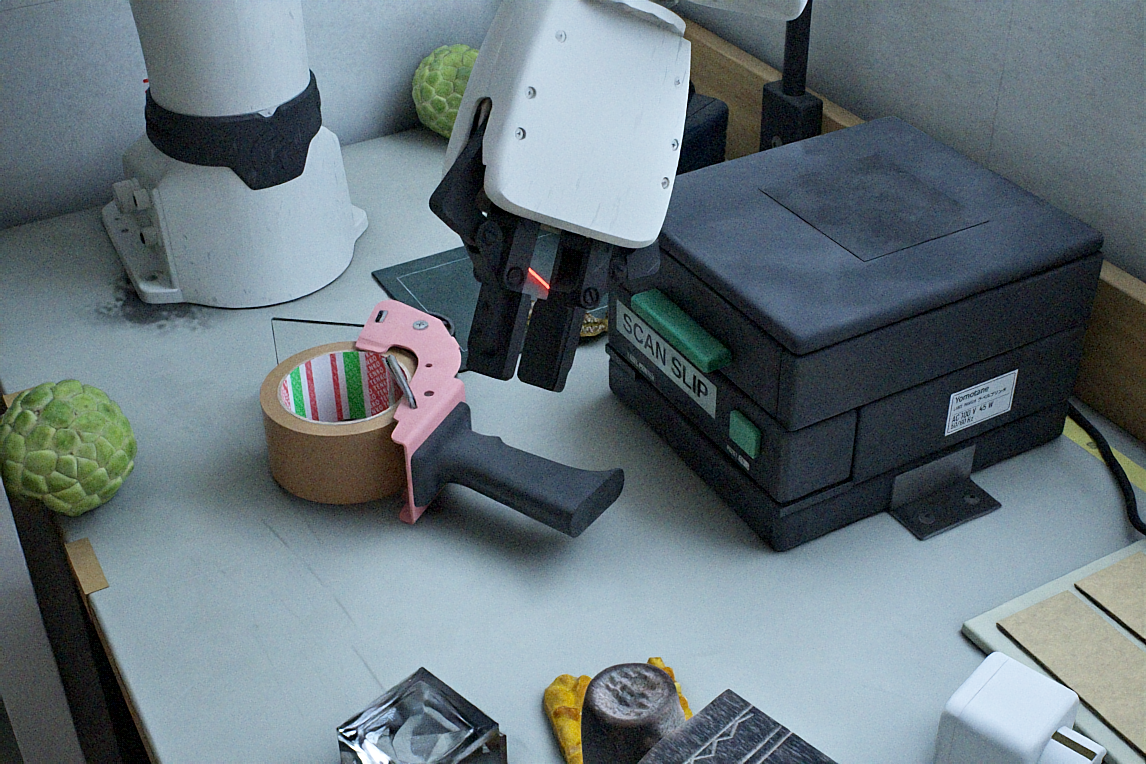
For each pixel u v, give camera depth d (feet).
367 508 2.841
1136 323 2.888
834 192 2.857
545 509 2.635
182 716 2.412
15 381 3.218
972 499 2.807
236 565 2.713
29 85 3.693
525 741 2.356
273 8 3.160
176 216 3.362
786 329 2.471
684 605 2.606
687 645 2.526
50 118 3.760
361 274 3.569
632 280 2.904
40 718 2.977
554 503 2.627
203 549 2.751
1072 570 2.664
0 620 2.813
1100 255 2.737
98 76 3.768
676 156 2.228
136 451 2.829
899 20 3.395
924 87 3.386
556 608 2.606
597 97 2.114
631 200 2.189
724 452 2.807
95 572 2.701
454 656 2.513
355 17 4.039
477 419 3.074
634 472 2.919
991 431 2.854
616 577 2.669
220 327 3.384
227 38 3.131
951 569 2.672
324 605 2.622
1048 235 2.709
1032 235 2.710
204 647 2.541
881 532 2.758
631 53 2.132
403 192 3.917
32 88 3.700
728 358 2.639
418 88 4.049
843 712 2.395
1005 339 2.716
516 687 2.452
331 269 3.529
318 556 2.730
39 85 3.705
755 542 2.741
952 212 2.783
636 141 2.168
